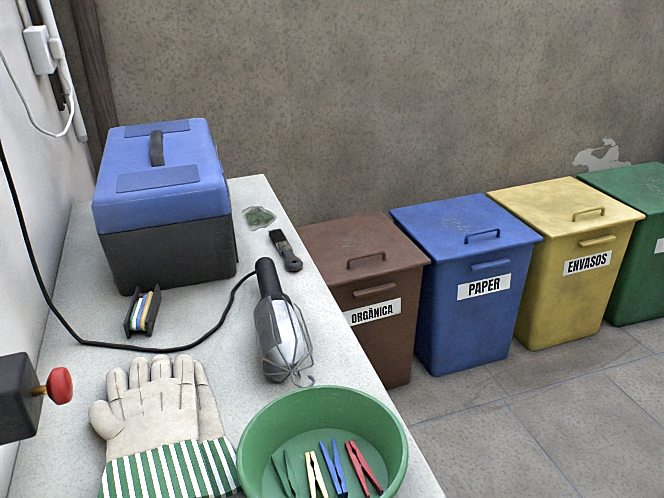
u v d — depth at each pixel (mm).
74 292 939
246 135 1817
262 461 608
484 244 1782
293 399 638
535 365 2060
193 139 1059
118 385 705
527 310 2066
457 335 1938
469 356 2018
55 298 925
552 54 2035
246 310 874
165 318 864
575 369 2034
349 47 1788
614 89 2197
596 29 2044
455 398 1932
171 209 862
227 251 927
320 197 2011
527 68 2030
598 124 2255
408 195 2127
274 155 1880
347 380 730
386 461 606
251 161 1864
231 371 753
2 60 846
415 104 1956
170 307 890
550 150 2240
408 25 1815
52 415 697
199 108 1730
